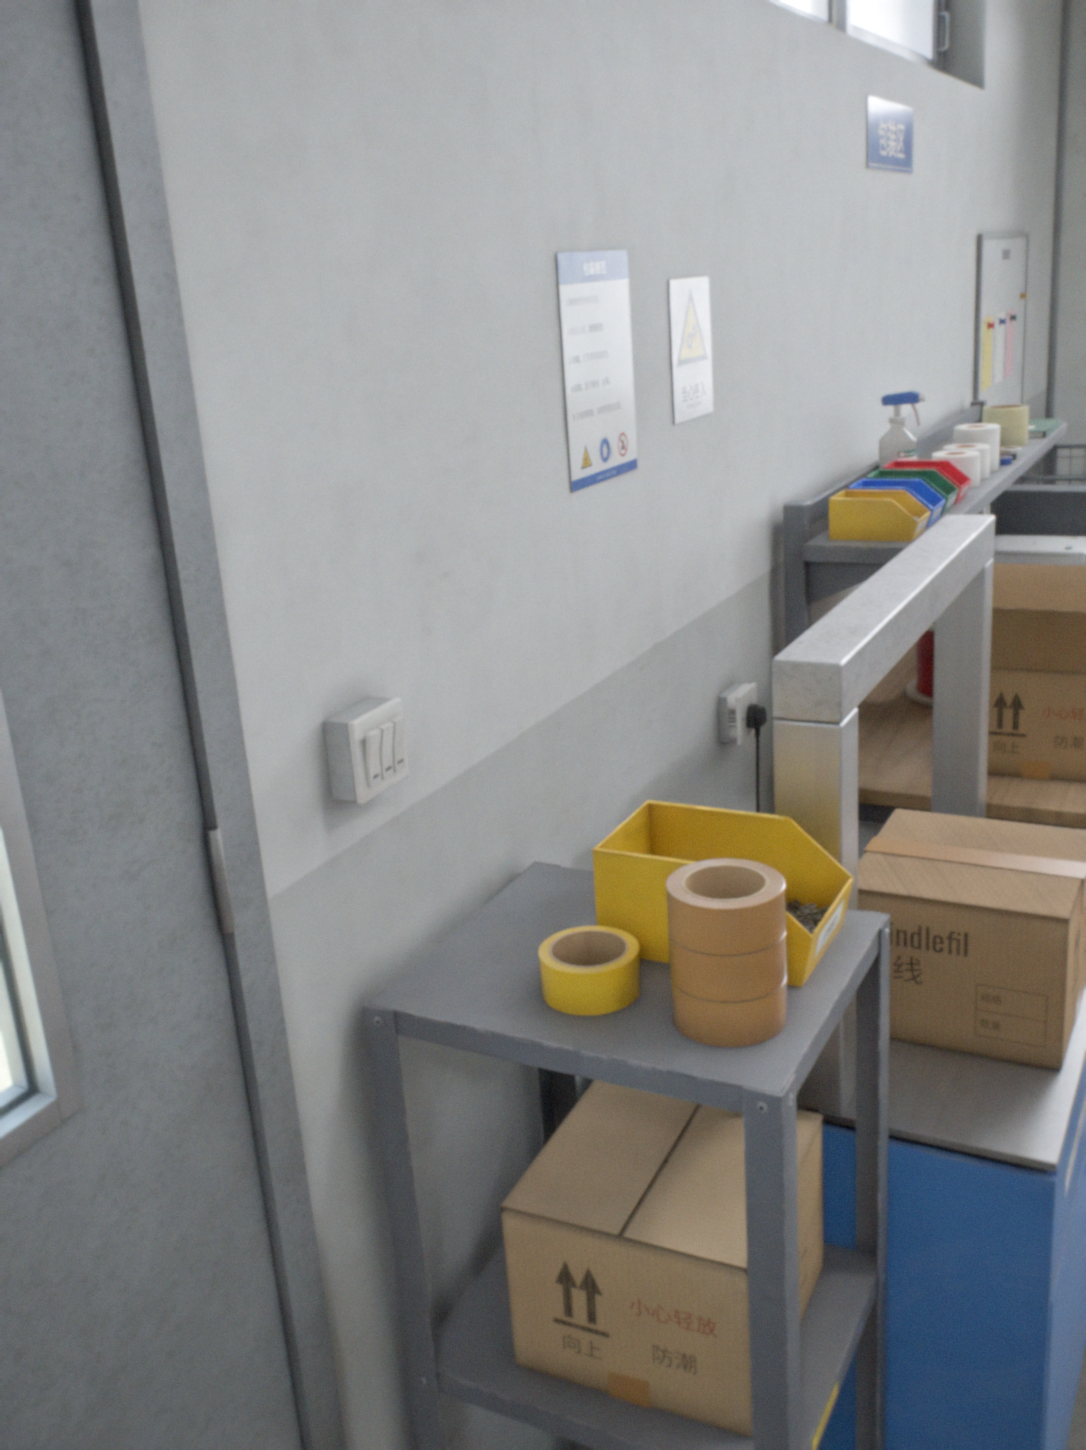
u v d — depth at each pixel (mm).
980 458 2985
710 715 2305
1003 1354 1652
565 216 1704
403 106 1380
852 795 1569
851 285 2833
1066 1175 1655
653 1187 1483
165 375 1100
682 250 2037
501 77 1542
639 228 1898
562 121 1677
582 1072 1307
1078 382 5233
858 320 2900
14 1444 1068
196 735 1180
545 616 1744
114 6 1022
